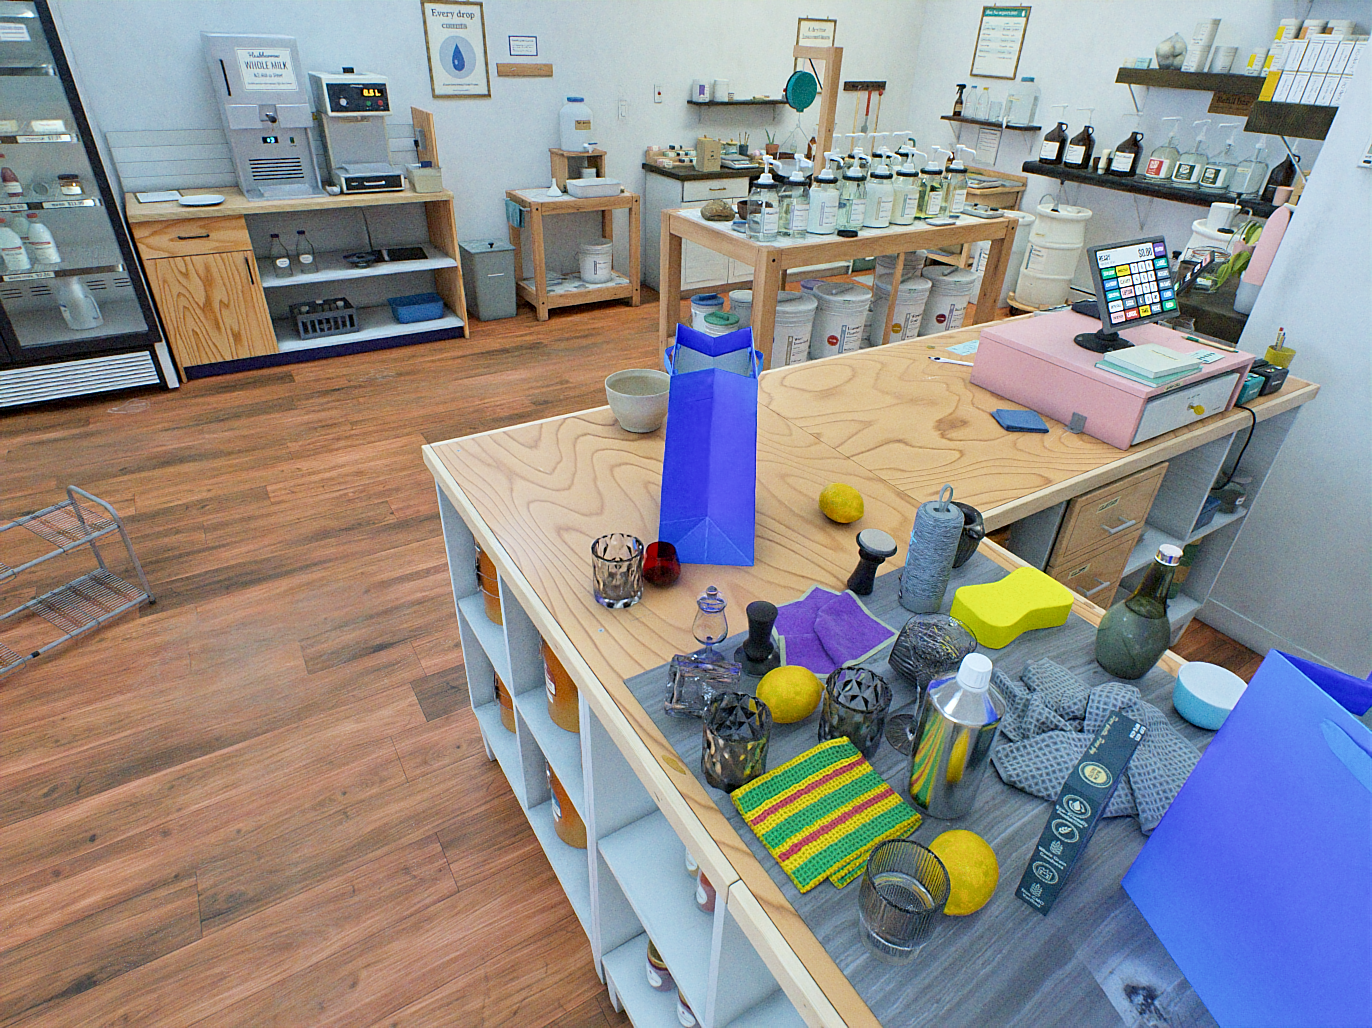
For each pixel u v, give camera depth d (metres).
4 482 3.357
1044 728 1.013
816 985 0.768
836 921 0.821
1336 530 2.417
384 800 2.074
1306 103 2.357
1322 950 0.646
